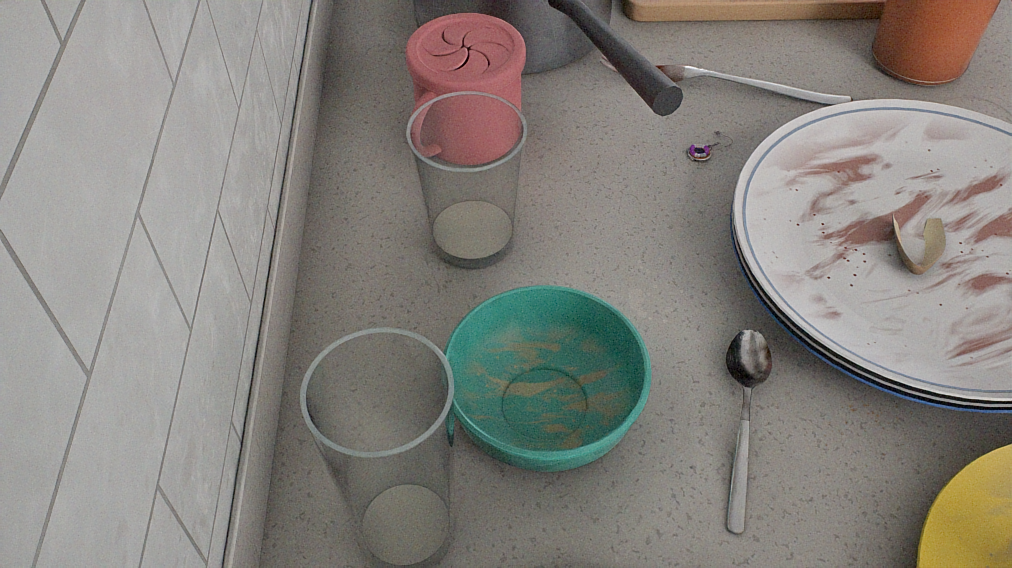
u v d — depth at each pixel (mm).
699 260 634
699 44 788
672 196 673
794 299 574
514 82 652
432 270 630
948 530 492
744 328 596
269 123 579
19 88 267
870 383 541
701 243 644
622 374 555
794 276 593
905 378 531
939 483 525
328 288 621
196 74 434
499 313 565
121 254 337
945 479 527
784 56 777
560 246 643
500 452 498
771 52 780
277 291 565
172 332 388
